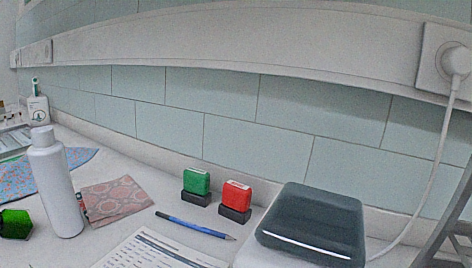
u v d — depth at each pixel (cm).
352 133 28.9
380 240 29.2
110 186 38.4
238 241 29.5
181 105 41.5
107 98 52.7
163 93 42.9
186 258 25.2
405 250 26.3
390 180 27.6
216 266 24.4
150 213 33.4
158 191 40.0
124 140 52.1
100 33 42.4
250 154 37.4
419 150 24.8
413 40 19.1
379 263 24.5
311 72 25.9
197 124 40.9
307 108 31.1
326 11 22.9
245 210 32.6
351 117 28.5
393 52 20.6
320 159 32.0
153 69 42.6
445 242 23.9
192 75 38.7
